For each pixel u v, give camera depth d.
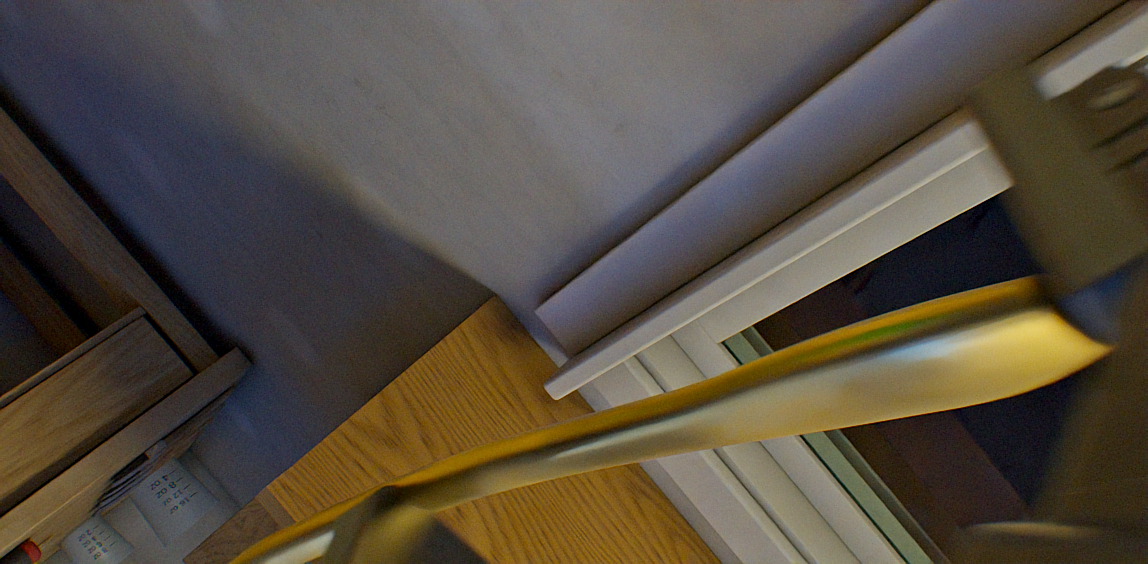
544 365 1.143
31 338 2.119
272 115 1.239
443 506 0.137
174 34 1.277
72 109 1.590
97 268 1.692
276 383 1.686
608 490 1.126
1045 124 0.089
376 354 1.410
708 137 0.835
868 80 0.701
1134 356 0.064
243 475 2.045
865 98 0.709
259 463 1.948
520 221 1.050
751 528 1.058
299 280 1.433
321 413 1.638
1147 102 0.089
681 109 0.836
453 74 0.990
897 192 0.688
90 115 1.561
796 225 0.759
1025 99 0.094
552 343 1.133
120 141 1.547
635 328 0.942
